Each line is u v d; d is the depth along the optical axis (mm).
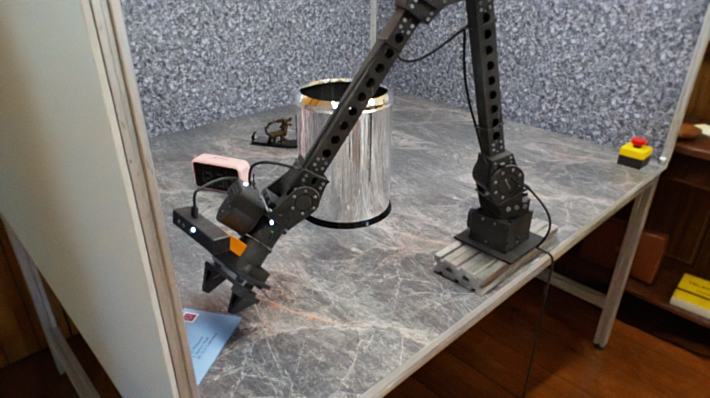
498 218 999
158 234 429
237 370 798
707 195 1890
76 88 403
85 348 1900
